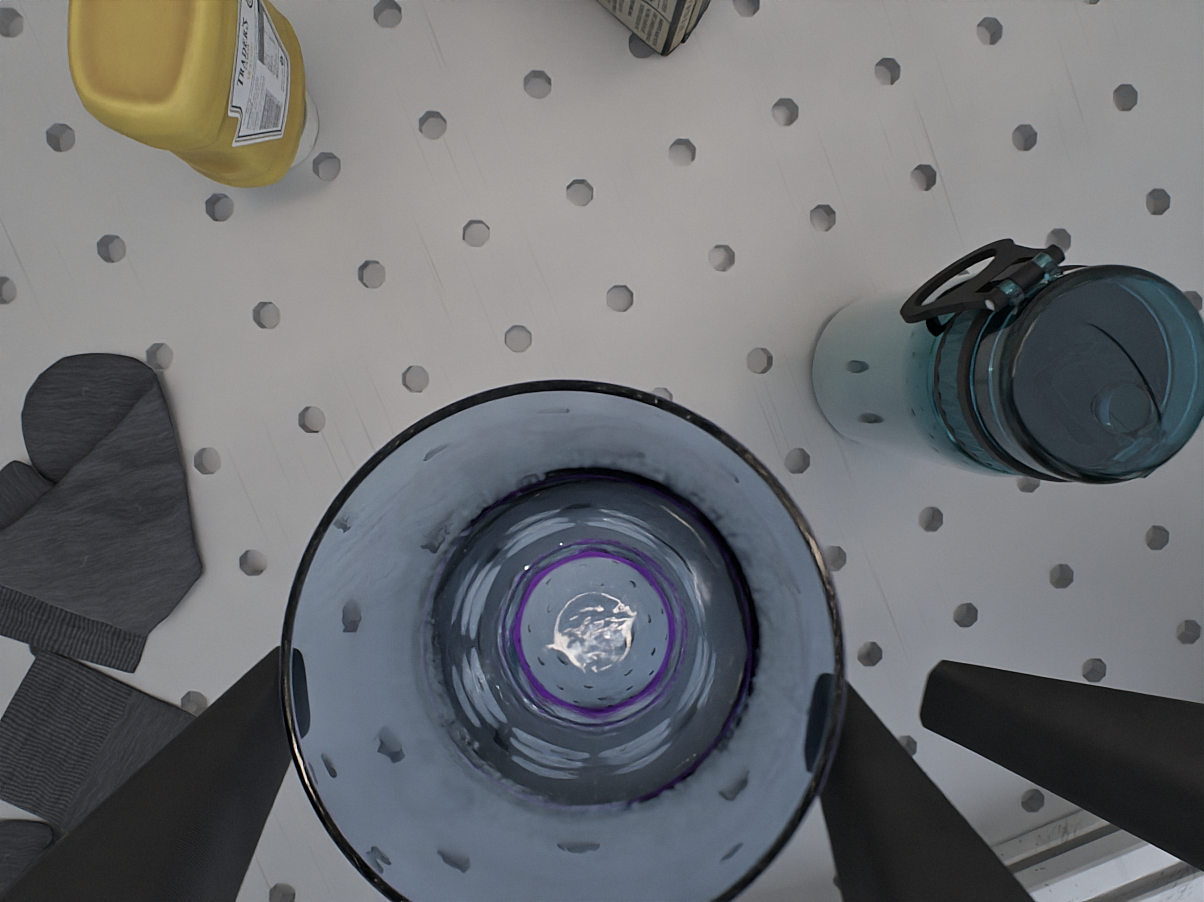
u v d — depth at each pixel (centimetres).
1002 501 47.0
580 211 44.4
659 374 45.3
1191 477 47.6
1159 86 45.6
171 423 43.5
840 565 47.1
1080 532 47.4
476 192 44.0
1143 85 45.6
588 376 45.1
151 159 43.0
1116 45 45.3
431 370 44.6
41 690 44.5
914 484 46.7
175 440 43.5
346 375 44.4
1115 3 45.1
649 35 42.5
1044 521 47.3
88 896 11.7
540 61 43.7
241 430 44.3
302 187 43.5
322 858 46.4
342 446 44.7
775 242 45.1
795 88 44.5
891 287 45.7
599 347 45.0
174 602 43.9
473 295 44.4
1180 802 16.3
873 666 47.4
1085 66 45.3
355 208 43.7
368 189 43.7
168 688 45.2
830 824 15.2
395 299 44.2
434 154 43.7
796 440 46.1
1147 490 47.5
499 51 43.5
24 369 43.4
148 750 45.2
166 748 14.0
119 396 43.6
